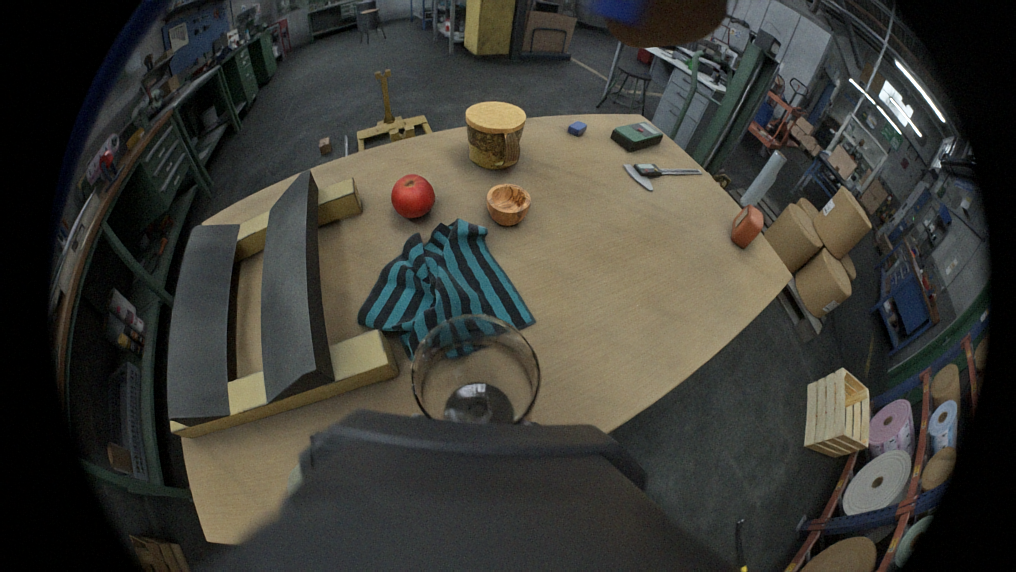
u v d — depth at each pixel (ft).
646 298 1.269
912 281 3.322
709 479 2.984
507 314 1.145
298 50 12.427
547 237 1.379
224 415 0.618
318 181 1.441
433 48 10.294
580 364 1.079
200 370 0.626
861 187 6.575
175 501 1.327
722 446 3.241
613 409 0.999
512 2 7.535
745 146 9.121
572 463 0.241
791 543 2.143
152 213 2.471
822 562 1.126
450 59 9.329
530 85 8.242
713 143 3.665
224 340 0.759
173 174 2.782
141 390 1.640
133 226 2.131
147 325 2.198
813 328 4.021
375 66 8.828
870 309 5.466
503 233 1.360
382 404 0.913
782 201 7.300
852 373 4.061
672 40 0.345
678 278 1.356
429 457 0.230
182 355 0.589
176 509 1.246
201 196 4.567
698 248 1.494
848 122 5.993
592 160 1.778
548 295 1.217
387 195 1.418
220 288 0.841
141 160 1.634
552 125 1.967
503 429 0.312
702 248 1.500
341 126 6.161
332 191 1.204
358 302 1.096
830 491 2.545
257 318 0.979
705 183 1.893
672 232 1.526
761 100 4.930
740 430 3.370
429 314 0.958
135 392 1.468
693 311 1.265
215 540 0.398
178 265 3.496
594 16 16.997
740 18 13.745
